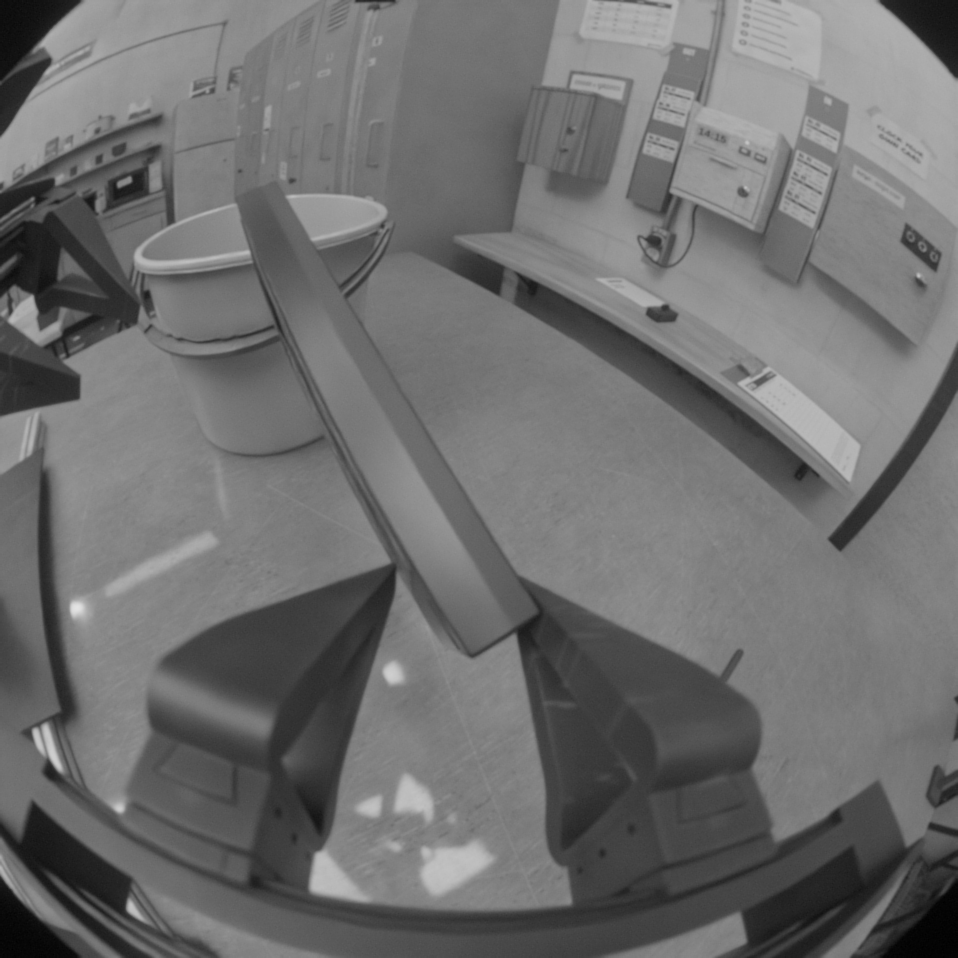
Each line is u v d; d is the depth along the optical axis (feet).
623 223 3.065
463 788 0.860
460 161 3.028
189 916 0.388
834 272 1.773
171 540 1.173
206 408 1.293
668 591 1.352
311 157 3.463
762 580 1.432
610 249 3.285
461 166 3.073
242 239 1.474
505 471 1.629
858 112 1.011
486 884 0.678
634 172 2.625
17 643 0.626
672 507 1.635
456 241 3.364
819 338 2.253
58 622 0.836
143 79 4.294
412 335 2.245
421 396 1.873
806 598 1.391
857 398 2.167
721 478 1.821
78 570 0.986
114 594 0.984
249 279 0.957
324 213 1.501
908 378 1.755
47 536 1.017
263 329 1.066
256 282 0.975
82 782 0.530
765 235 2.121
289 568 1.206
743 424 3.039
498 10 1.896
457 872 0.696
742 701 0.166
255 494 1.369
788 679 1.131
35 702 0.547
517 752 0.943
